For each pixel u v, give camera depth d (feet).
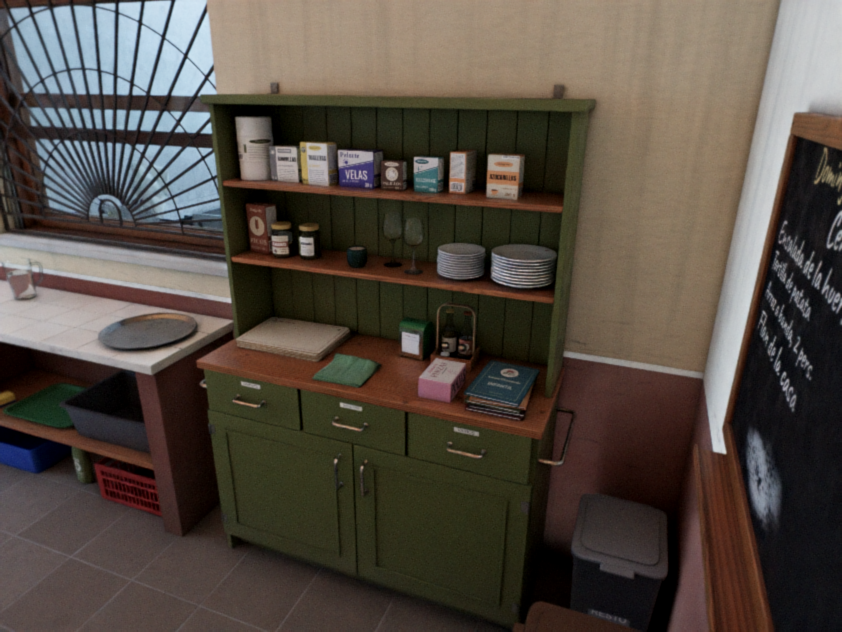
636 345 6.521
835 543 2.103
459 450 6.012
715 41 5.318
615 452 7.042
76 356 7.564
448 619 6.986
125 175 8.634
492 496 6.040
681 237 5.977
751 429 3.626
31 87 8.682
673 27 5.398
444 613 7.065
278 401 6.701
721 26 5.264
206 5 7.241
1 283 9.995
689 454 6.531
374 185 6.384
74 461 9.207
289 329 7.603
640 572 5.820
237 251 7.235
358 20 6.428
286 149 6.642
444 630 6.843
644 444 6.872
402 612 7.073
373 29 6.402
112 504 8.843
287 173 6.741
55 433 8.698
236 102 6.294
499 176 5.818
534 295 5.907
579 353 6.782
